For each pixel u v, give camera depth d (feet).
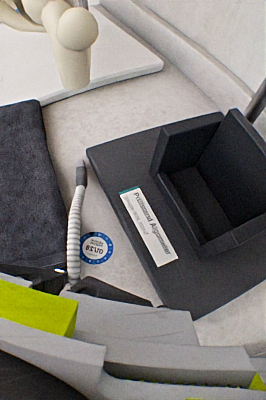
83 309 0.218
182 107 0.861
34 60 0.874
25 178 0.655
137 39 1.043
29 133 0.703
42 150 0.694
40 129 0.725
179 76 0.934
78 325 0.190
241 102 0.743
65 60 0.565
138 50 0.920
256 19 0.556
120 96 0.864
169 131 0.473
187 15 0.765
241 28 0.608
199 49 0.786
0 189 0.620
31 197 0.635
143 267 0.619
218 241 0.458
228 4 0.603
